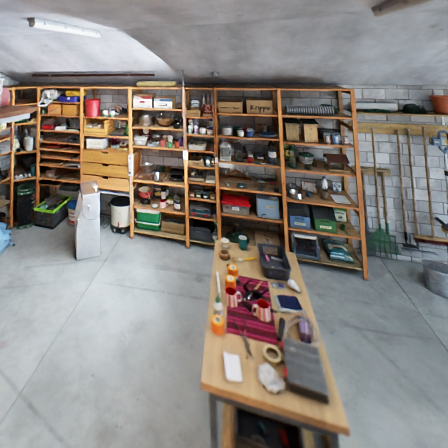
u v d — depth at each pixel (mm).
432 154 3746
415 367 2470
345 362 2521
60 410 2215
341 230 3663
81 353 2645
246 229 4322
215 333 1984
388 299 3166
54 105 4933
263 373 1724
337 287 3345
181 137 4736
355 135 3578
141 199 4590
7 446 2013
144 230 4348
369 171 3918
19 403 2266
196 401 2255
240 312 2146
